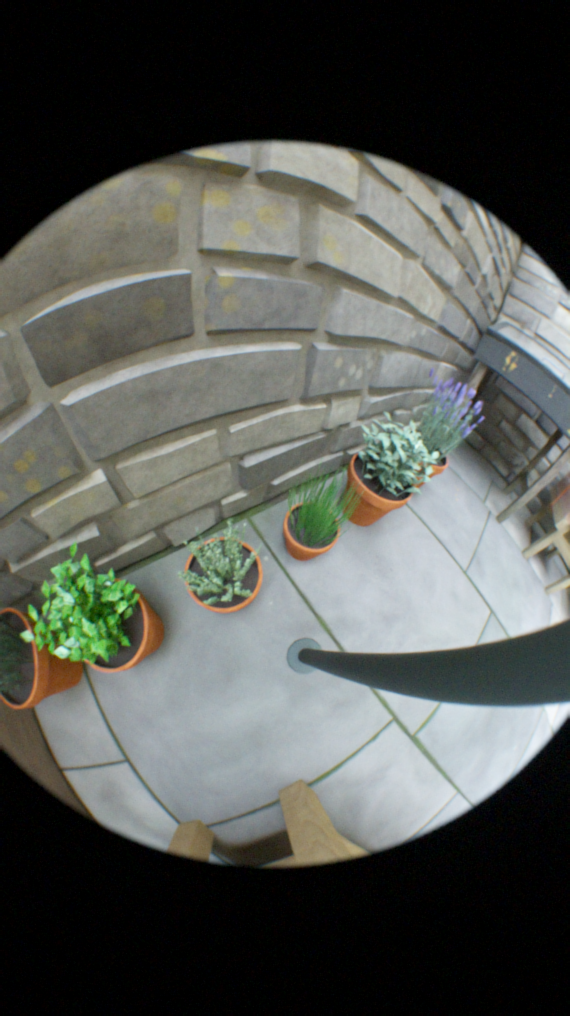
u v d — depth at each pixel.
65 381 0.180
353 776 0.241
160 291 0.160
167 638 0.452
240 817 0.154
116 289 0.127
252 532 0.664
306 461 0.705
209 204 0.088
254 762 0.277
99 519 0.383
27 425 0.164
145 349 0.224
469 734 0.246
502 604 0.528
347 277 0.252
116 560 0.484
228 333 0.272
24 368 0.123
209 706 0.363
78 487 0.294
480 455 1.220
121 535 0.459
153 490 0.429
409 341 0.487
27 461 0.193
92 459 0.288
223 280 0.188
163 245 0.117
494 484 1.008
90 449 0.267
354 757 0.282
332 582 0.589
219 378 0.316
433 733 0.288
